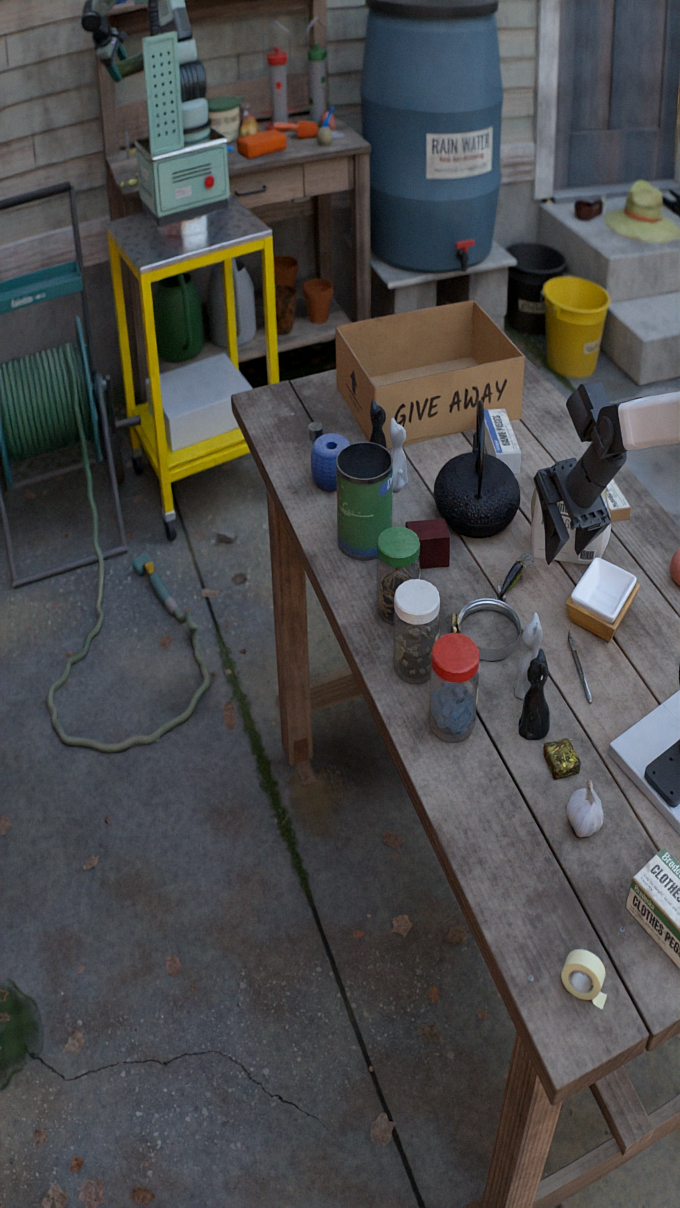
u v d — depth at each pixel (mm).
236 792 2499
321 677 2500
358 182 3422
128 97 3477
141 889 2294
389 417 1958
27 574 3159
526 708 1414
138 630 2945
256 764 2563
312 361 4079
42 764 2578
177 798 2489
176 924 2224
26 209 3537
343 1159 1818
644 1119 1613
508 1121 1368
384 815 2430
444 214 3490
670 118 4414
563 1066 1073
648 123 4402
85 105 3428
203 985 2110
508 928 1214
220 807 2466
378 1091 1920
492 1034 1996
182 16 2684
